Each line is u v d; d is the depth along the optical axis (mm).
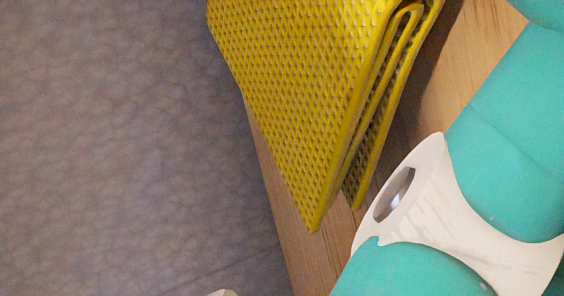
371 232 132
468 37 314
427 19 307
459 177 127
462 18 314
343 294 127
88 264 505
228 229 521
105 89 487
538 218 127
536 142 125
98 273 507
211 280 524
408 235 127
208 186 512
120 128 493
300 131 366
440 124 345
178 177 507
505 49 300
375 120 351
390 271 125
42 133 484
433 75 338
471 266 127
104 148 494
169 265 516
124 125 494
